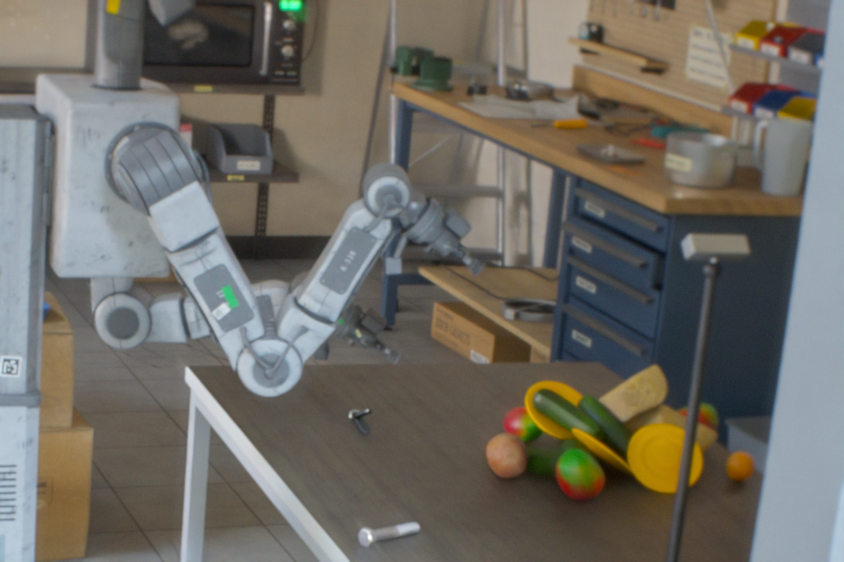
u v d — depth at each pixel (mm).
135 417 5991
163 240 2805
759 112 5650
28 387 3026
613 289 5498
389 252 7064
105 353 6640
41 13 7529
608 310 5532
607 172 5428
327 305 2877
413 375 3891
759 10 5923
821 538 1709
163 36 7637
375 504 3163
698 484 3366
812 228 1703
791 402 1747
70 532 4837
